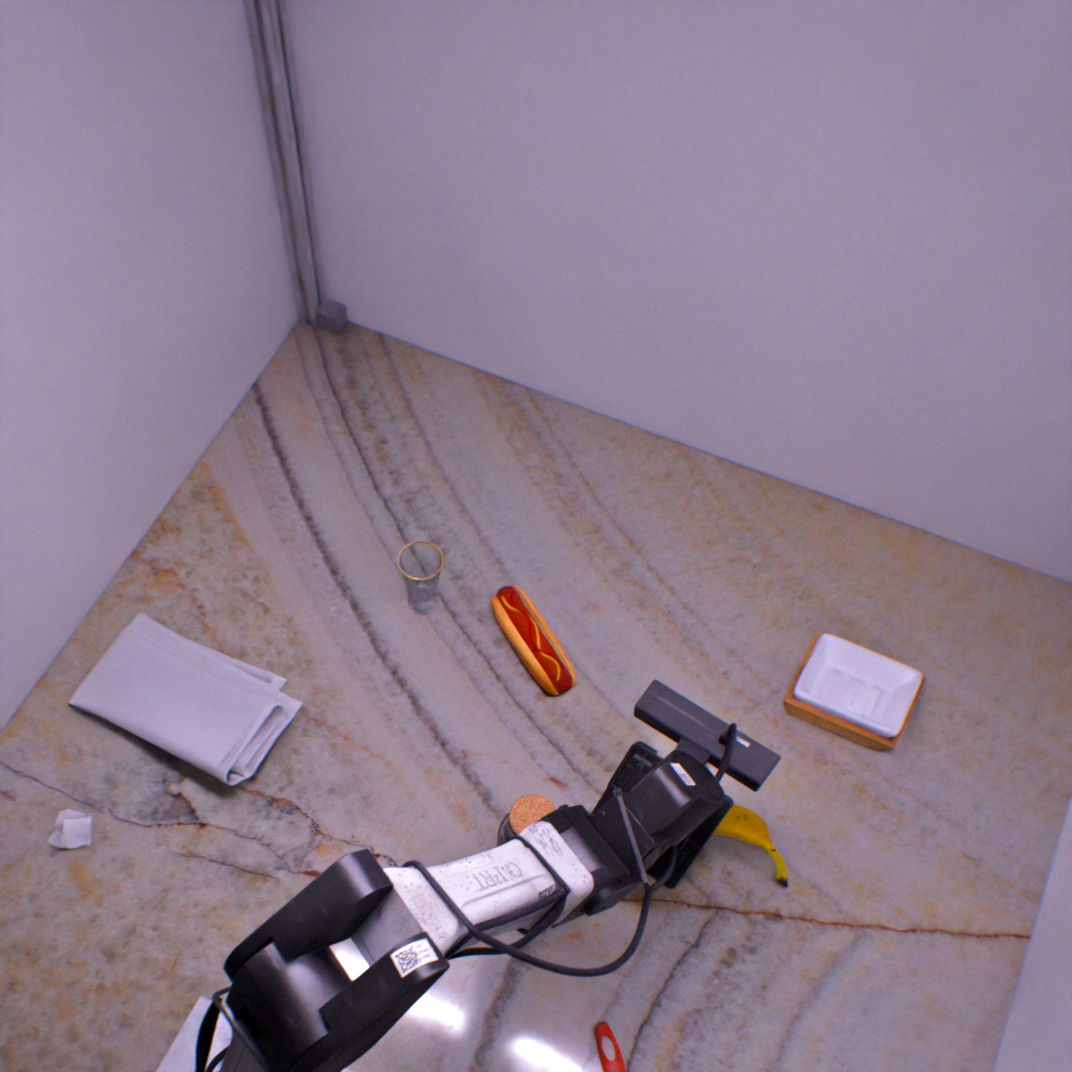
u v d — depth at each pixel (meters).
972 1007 0.987
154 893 1.034
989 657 1.132
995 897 1.028
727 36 0.853
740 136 0.911
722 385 1.146
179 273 1.059
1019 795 1.070
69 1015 0.988
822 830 1.056
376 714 1.110
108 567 1.159
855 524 1.199
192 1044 0.965
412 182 1.101
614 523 1.203
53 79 0.821
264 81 1.045
